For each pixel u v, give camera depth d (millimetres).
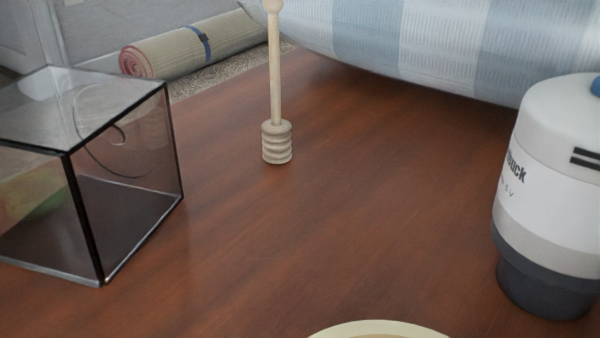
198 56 1771
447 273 248
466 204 297
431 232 275
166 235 270
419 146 354
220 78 1788
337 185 312
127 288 238
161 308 227
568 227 187
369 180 317
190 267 250
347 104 411
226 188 308
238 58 1955
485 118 392
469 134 370
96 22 1663
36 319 221
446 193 306
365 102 415
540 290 218
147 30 1842
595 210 179
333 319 223
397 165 333
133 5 1758
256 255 258
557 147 178
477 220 284
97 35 1682
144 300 231
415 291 238
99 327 218
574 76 201
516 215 204
